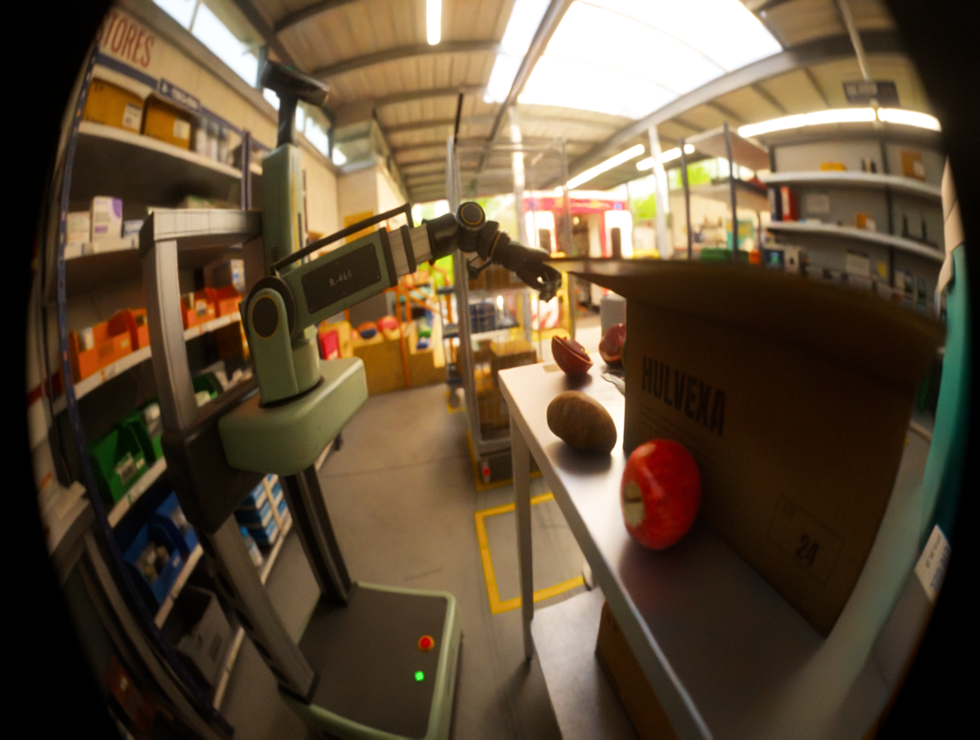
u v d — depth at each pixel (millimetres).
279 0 1345
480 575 1279
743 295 116
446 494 1832
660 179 4821
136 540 366
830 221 1176
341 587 825
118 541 308
